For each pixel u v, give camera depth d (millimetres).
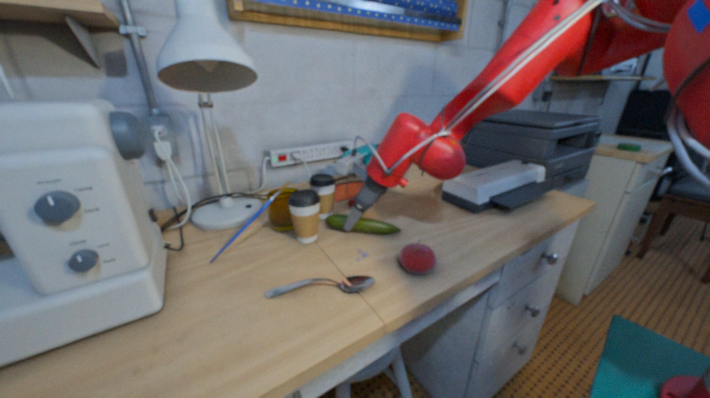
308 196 542
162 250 479
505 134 991
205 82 455
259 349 343
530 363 1065
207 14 380
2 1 402
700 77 189
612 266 1408
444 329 813
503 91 408
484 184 697
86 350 342
